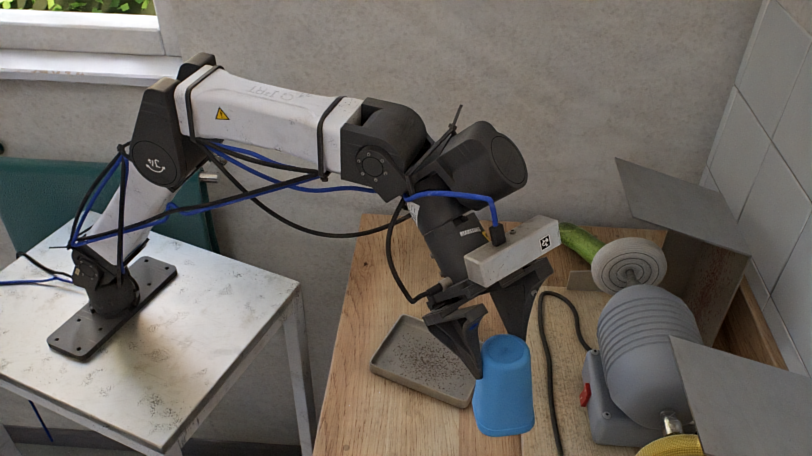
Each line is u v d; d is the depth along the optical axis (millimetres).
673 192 893
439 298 678
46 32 1161
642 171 909
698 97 1105
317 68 1119
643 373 750
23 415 1815
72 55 1171
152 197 782
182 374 904
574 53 1072
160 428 839
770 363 882
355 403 922
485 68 1099
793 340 861
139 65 1146
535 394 911
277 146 674
